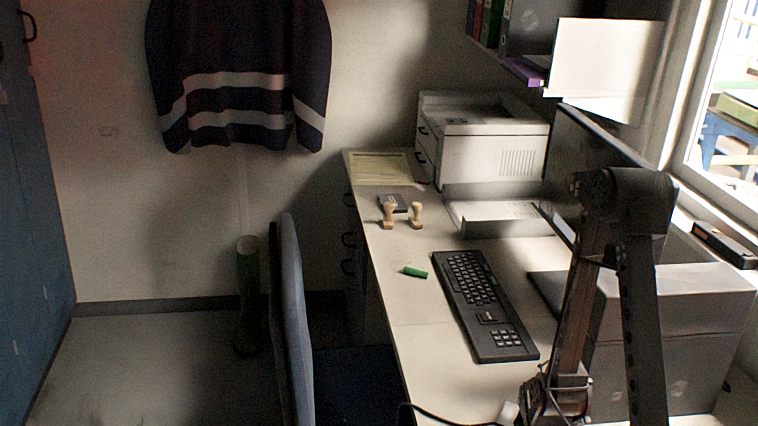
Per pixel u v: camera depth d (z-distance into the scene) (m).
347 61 2.292
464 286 1.556
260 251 2.577
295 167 2.440
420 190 2.088
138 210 2.408
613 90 1.695
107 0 2.067
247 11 2.061
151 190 2.381
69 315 2.395
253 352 2.393
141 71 2.184
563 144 1.574
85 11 2.070
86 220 2.390
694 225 1.440
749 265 1.311
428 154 2.149
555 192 1.626
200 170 2.380
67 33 2.090
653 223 0.759
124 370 2.303
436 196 2.054
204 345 2.453
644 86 1.705
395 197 1.990
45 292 2.149
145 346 2.427
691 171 1.597
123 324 2.538
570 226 1.547
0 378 1.789
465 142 2.009
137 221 2.427
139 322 2.555
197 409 2.154
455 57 2.355
